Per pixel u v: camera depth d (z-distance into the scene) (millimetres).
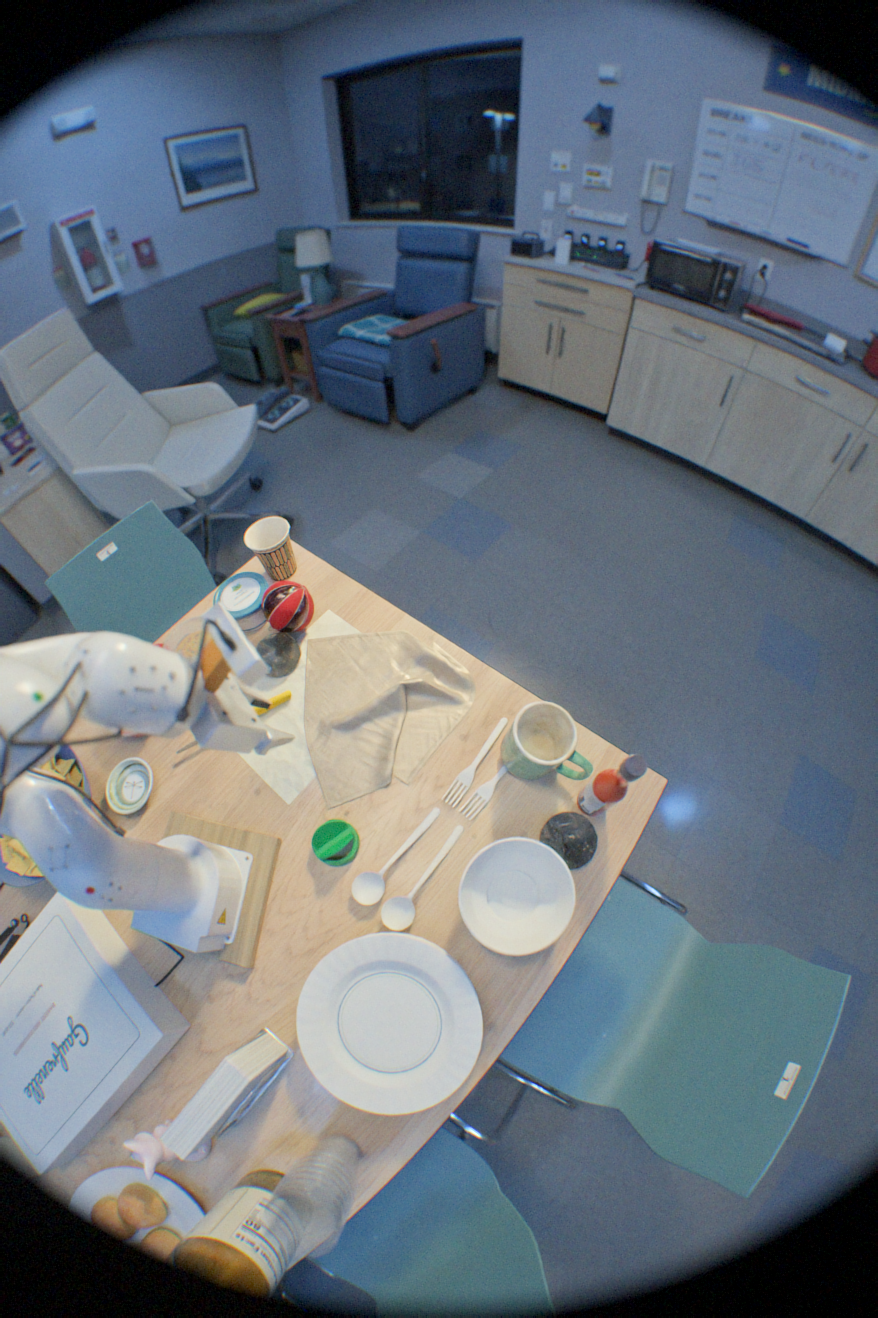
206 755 650
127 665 286
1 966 374
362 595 826
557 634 1658
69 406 1279
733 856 1174
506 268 2080
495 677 726
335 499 2126
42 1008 355
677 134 1263
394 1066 391
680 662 1578
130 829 576
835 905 1037
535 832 586
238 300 2793
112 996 383
